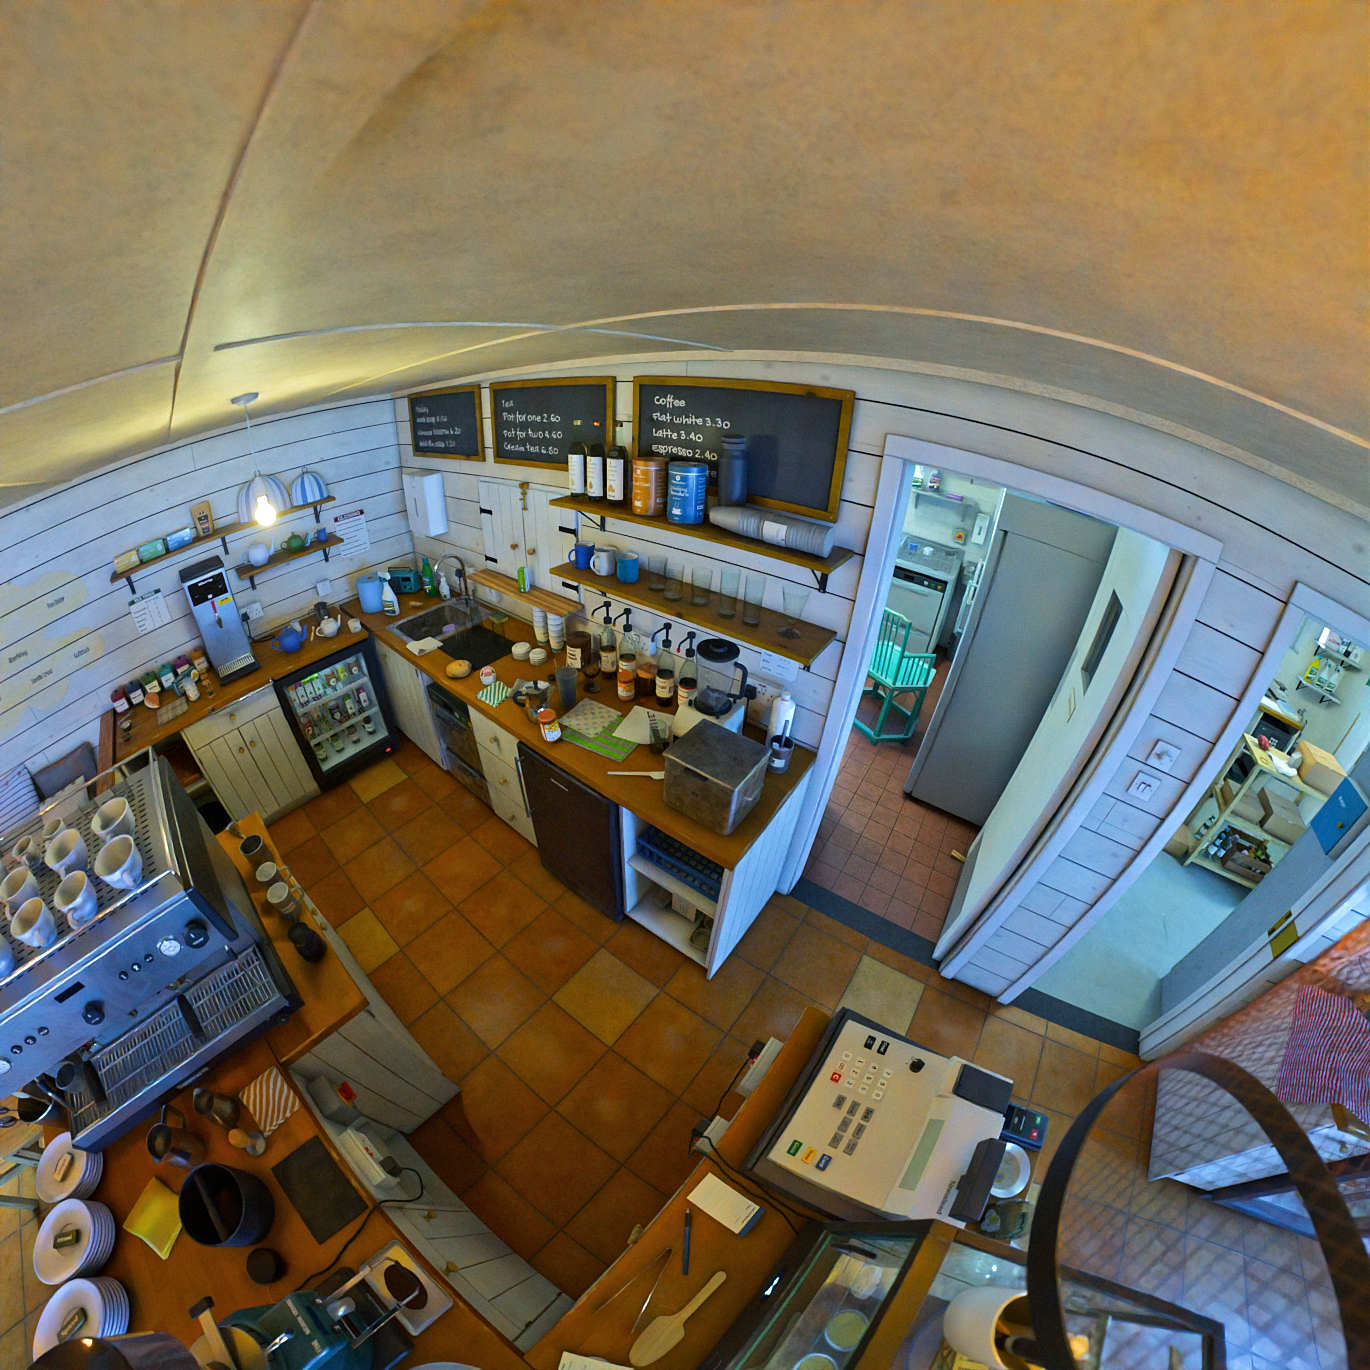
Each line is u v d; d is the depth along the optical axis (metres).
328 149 0.116
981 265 0.292
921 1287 0.229
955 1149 0.562
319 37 0.053
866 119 0.130
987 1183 0.449
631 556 1.856
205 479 1.860
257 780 2.198
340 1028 0.890
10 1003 0.281
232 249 0.175
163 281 0.176
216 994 0.746
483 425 2.188
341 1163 0.598
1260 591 0.699
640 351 1.431
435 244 0.302
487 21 0.070
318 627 2.393
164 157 0.073
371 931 1.946
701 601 1.671
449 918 2.071
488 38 0.079
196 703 1.869
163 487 1.673
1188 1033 1.092
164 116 0.055
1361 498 0.381
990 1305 0.170
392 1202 0.624
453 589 3.017
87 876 0.533
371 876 2.204
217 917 0.647
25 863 0.458
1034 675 2.085
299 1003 0.827
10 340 0.120
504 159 0.180
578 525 2.088
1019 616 2.031
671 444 1.628
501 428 2.104
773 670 1.797
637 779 1.686
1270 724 2.238
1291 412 0.248
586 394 1.740
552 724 1.774
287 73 0.062
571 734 1.865
